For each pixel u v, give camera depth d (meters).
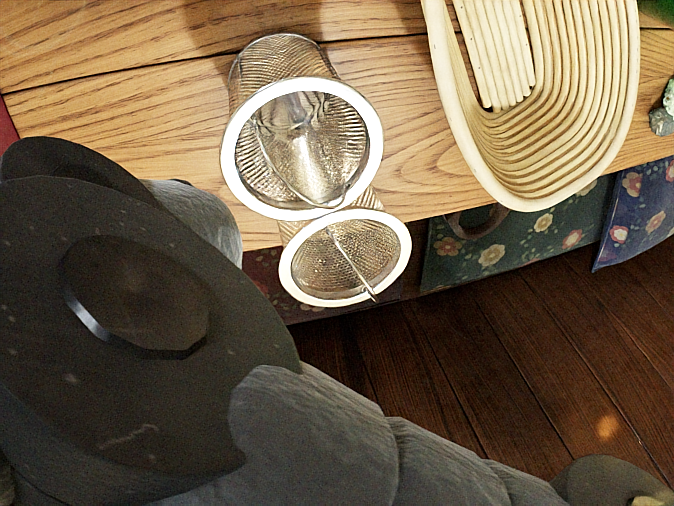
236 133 0.212
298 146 0.305
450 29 0.323
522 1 0.335
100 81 0.269
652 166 0.779
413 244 0.863
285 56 0.251
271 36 0.285
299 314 0.797
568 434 0.637
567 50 0.337
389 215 0.265
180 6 0.265
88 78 0.266
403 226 0.273
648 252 1.039
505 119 0.371
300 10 0.292
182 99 0.295
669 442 0.567
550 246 0.933
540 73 0.367
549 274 1.002
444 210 0.419
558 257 1.051
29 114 0.259
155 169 0.313
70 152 0.052
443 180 0.400
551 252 0.950
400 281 0.871
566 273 1.001
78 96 0.268
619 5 0.273
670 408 0.634
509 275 1.007
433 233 0.829
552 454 0.606
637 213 0.837
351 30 0.309
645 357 0.759
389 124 0.355
